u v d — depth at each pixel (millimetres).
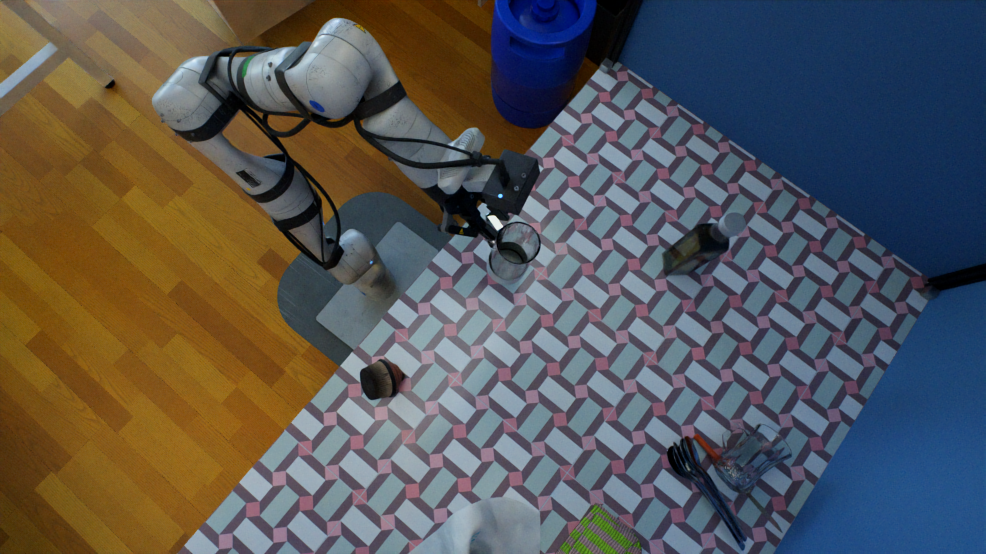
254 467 825
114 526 1492
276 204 853
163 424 1558
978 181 721
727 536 819
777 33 743
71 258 1665
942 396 735
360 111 583
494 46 1507
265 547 800
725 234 713
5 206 1699
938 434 696
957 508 601
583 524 812
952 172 736
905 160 769
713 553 813
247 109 745
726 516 805
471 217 722
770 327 896
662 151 967
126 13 1873
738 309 902
